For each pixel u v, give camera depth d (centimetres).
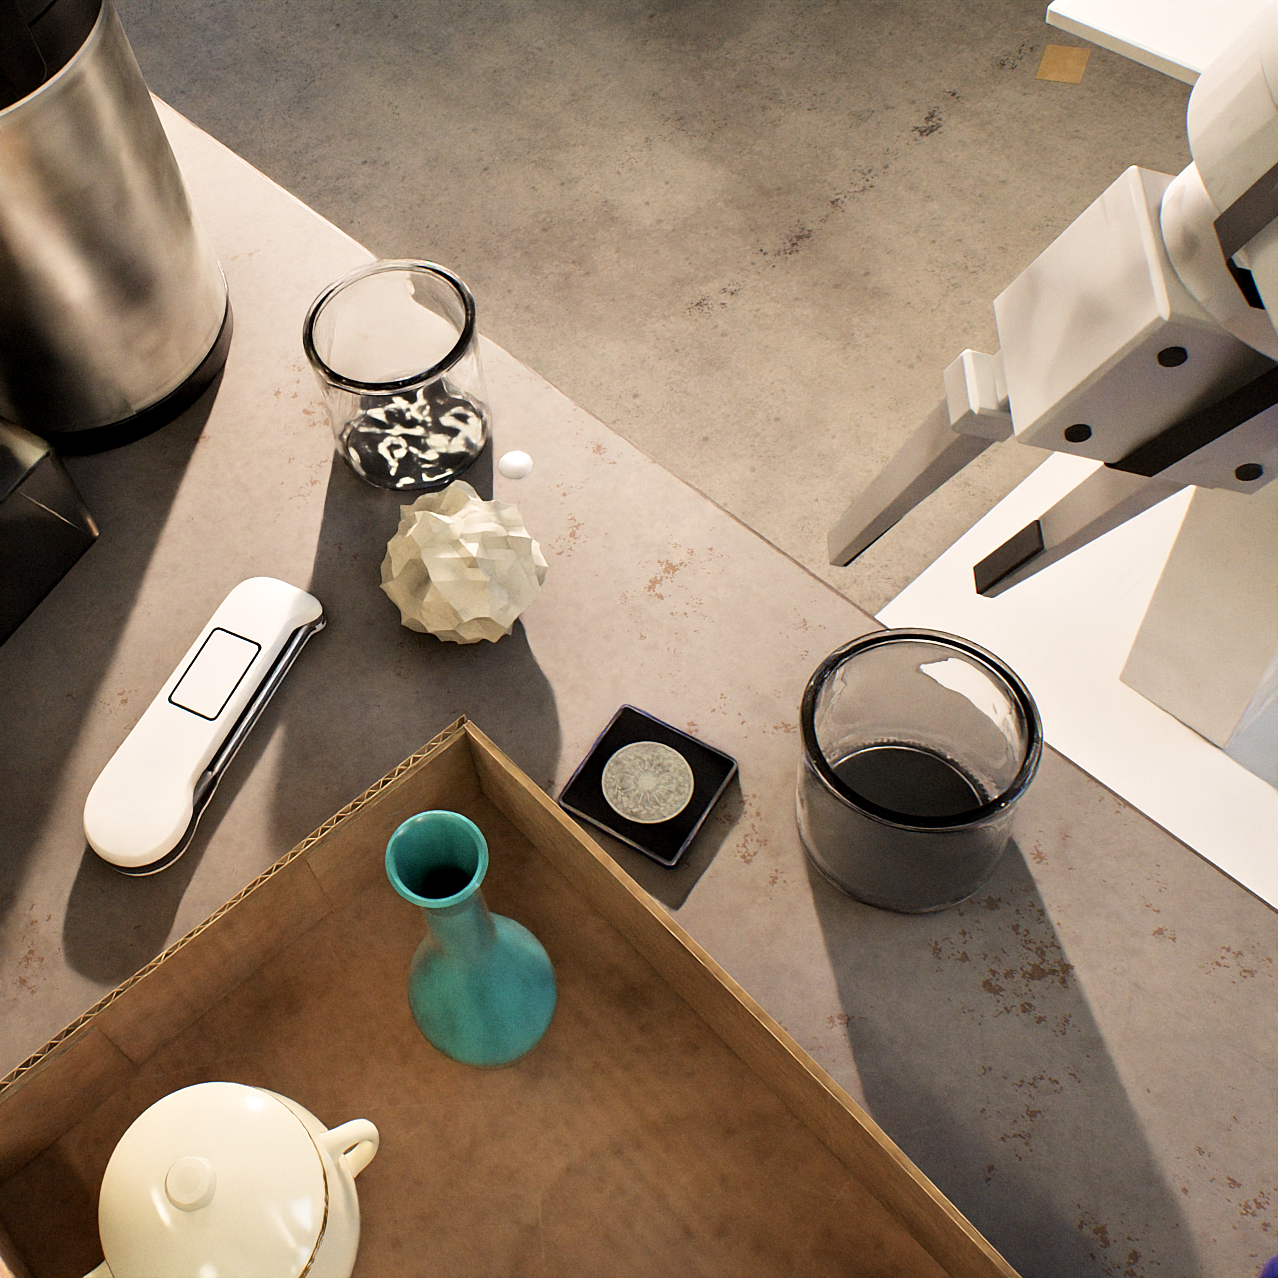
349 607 77.1
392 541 72.9
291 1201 54.1
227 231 93.8
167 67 223.3
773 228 182.1
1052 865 62.9
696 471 165.8
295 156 207.0
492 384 82.9
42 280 76.0
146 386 83.3
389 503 80.1
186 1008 65.6
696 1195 58.7
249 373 87.1
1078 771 64.8
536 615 74.5
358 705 73.9
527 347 180.3
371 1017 65.2
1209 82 34.9
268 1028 65.9
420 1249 59.8
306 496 81.5
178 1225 53.8
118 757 73.0
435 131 203.8
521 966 58.5
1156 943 60.5
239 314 89.8
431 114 205.7
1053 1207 56.3
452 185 197.6
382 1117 62.8
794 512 160.4
